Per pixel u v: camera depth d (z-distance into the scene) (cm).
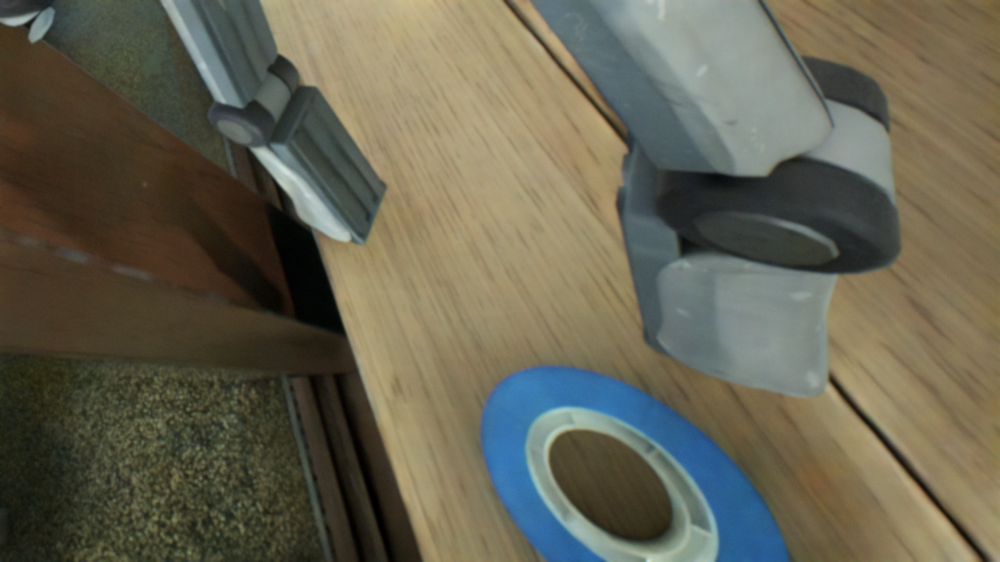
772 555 11.3
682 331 5.5
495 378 16.7
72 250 13.6
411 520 16.3
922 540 11.2
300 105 8.6
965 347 11.9
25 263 13.7
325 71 26.2
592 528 13.0
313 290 31.3
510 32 21.5
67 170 14.9
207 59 7.5
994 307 11.9
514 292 17.4
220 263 21.3
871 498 11.7
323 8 28.2
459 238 19.1
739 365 5.3
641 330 15.2
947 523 11.1
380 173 22.0
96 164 16.5
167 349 36.3
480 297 17.9
